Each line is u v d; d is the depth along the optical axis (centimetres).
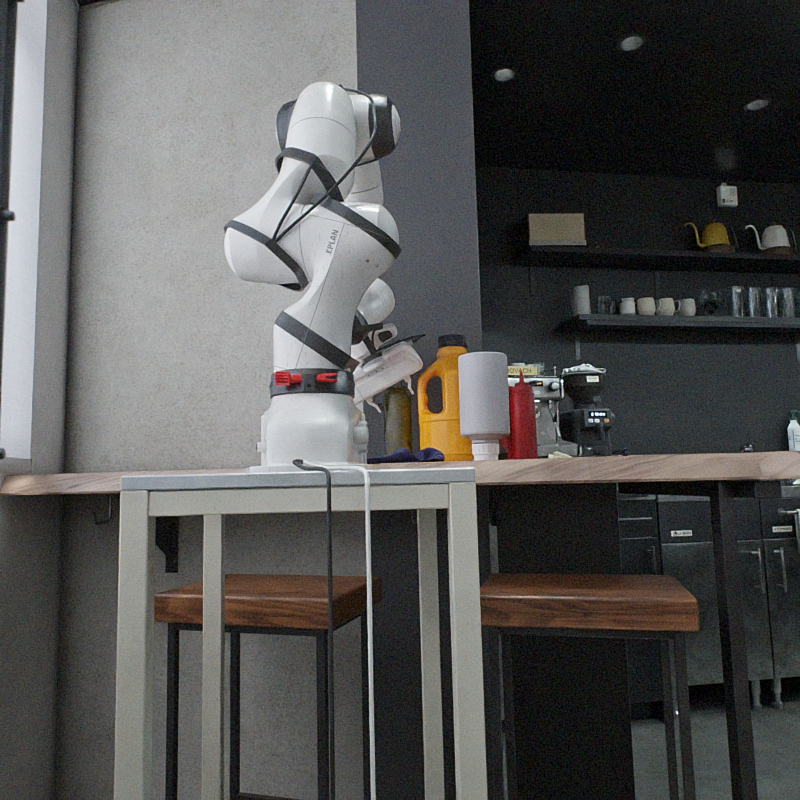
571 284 329.3
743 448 316.0
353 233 93.4
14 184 142.5
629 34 232.2
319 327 92.9
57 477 150.4
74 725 186.7
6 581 155.1
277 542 175.1
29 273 150.8
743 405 337.8
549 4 216.4
